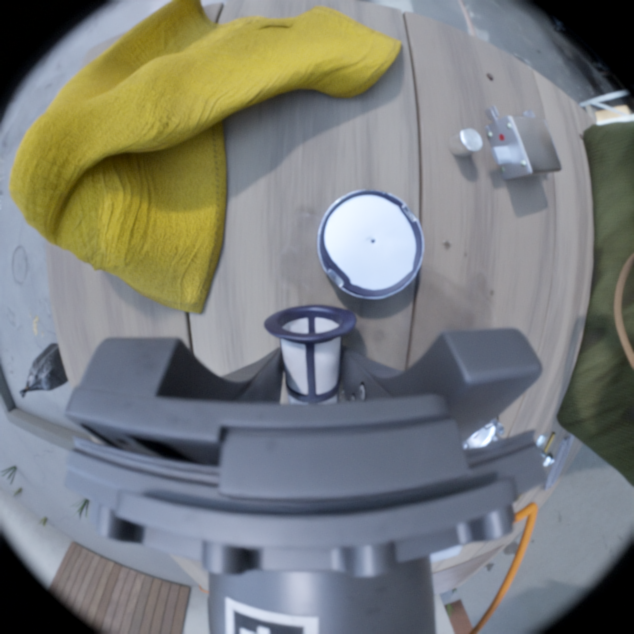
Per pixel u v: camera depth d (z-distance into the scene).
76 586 0.910
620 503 0.134
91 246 0.095
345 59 0.096
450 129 0.130
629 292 0.130
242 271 0.147
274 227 0.142
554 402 0.212
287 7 0.090
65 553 1.301
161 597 1.472
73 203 0.078
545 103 0.119
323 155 0.132
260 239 0.143
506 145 0.120
